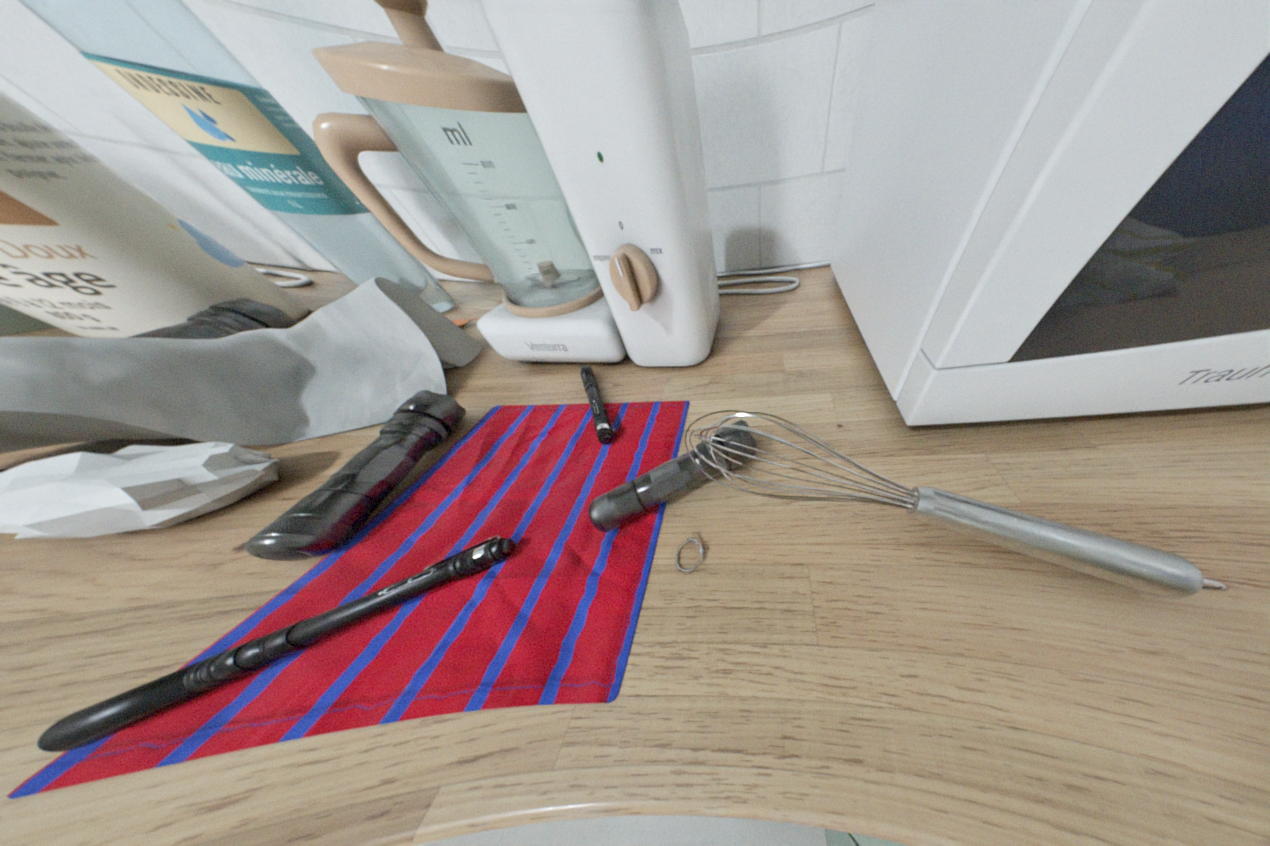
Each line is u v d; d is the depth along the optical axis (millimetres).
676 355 326
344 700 166
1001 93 158
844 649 154
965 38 187
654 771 133
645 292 264
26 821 162
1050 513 194
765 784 128
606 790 132
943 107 199
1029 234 146
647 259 257
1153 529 186
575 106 208
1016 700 141
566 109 210
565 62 198
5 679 197
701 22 366
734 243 497
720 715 142
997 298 164
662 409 294
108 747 172
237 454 253
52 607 218
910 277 225
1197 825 125
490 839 782
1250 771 133
